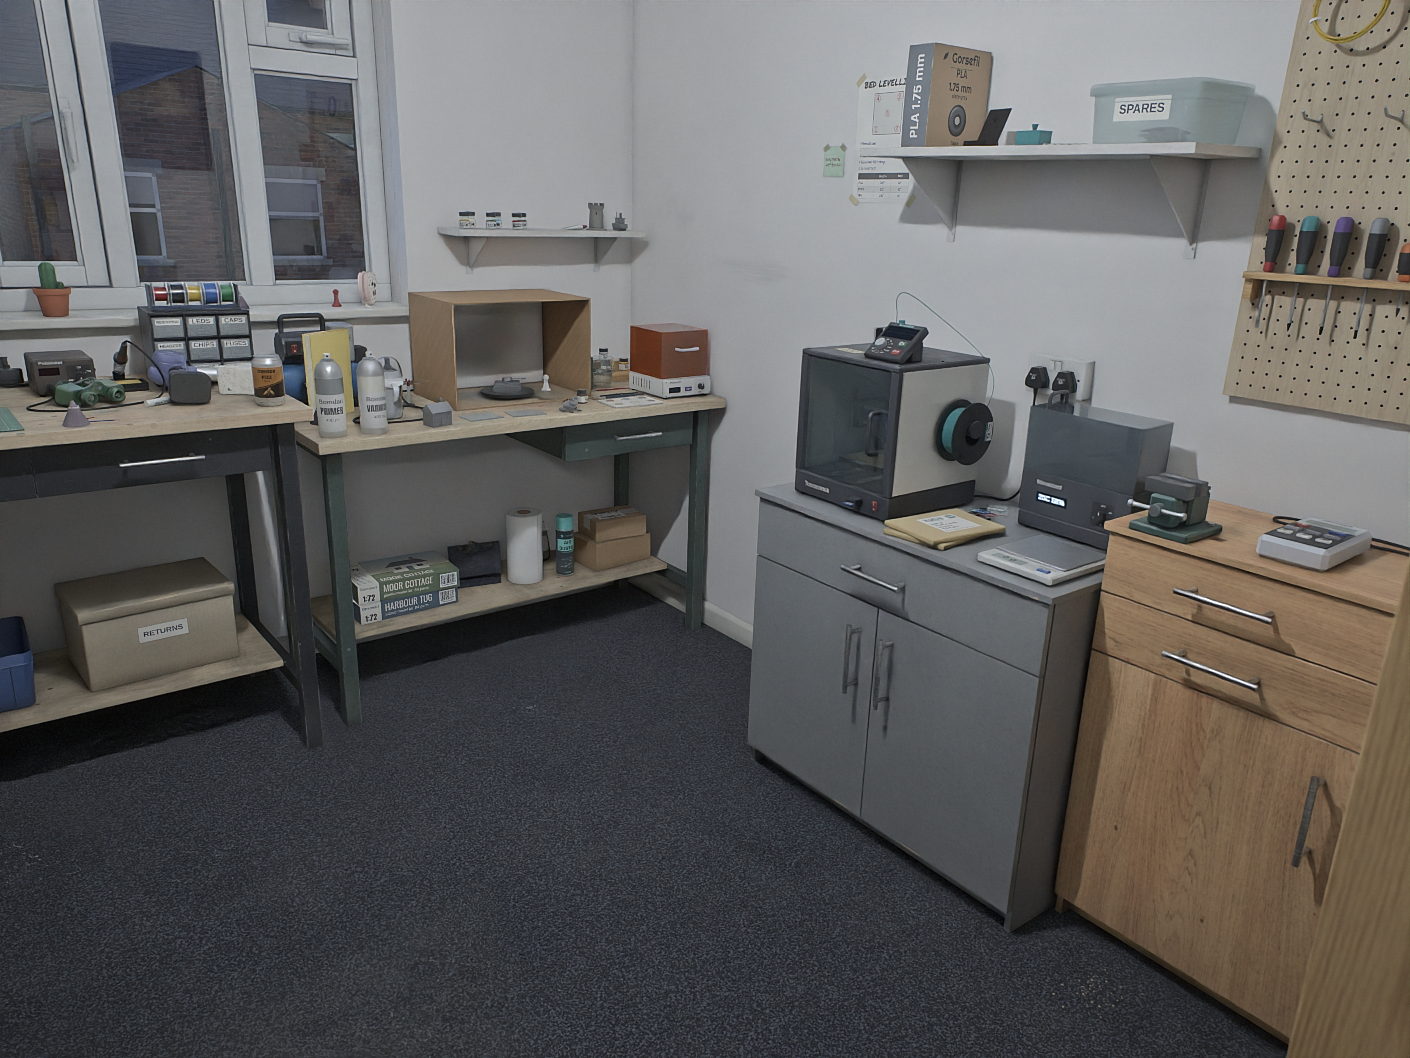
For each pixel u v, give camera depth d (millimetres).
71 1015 1855
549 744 2777
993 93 2367
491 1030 1843
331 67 2981
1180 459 2160
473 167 3173
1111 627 1968
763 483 3233
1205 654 1831
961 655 2086
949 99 2286
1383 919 666
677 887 2230
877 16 2591
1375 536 1900
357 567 3115
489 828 2409
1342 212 1839
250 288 3001
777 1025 1875
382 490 3265
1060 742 2057
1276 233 1895
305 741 2717
